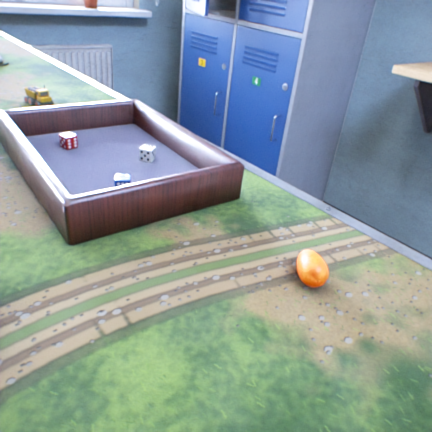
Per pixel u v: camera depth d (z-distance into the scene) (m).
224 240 0.366
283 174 1.844
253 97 1.817
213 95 2.019
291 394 0.236
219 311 0.288
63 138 0.472
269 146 1.822
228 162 0.423
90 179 0.421
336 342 0.274
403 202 1.882
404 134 1.794
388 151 1.872
